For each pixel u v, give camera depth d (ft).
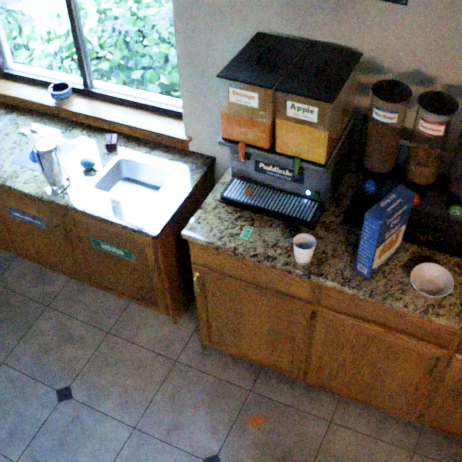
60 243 9.254
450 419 7.393
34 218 9.048
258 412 8.516
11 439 8.236
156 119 9.158
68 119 9.738
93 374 9.020
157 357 9.224
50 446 8.167
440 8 5.796
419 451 7.975
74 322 9.728
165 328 9.613
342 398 8.630
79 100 9.639
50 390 8.822
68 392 8.795
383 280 6.390
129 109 9.385
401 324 6.467
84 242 8.881
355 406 8.528
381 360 7.129
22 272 10.530
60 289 10.233
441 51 6.135
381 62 6.570
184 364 9.125
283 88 5.847
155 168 8.779
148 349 9.333
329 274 6.473
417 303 6.155
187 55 7.745
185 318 9.745
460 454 7.900
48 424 8.415
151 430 8.346
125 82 12.532
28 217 9.116
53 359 9.219
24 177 8.701
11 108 10.072
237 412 8.526
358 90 6.978
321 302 6.831
